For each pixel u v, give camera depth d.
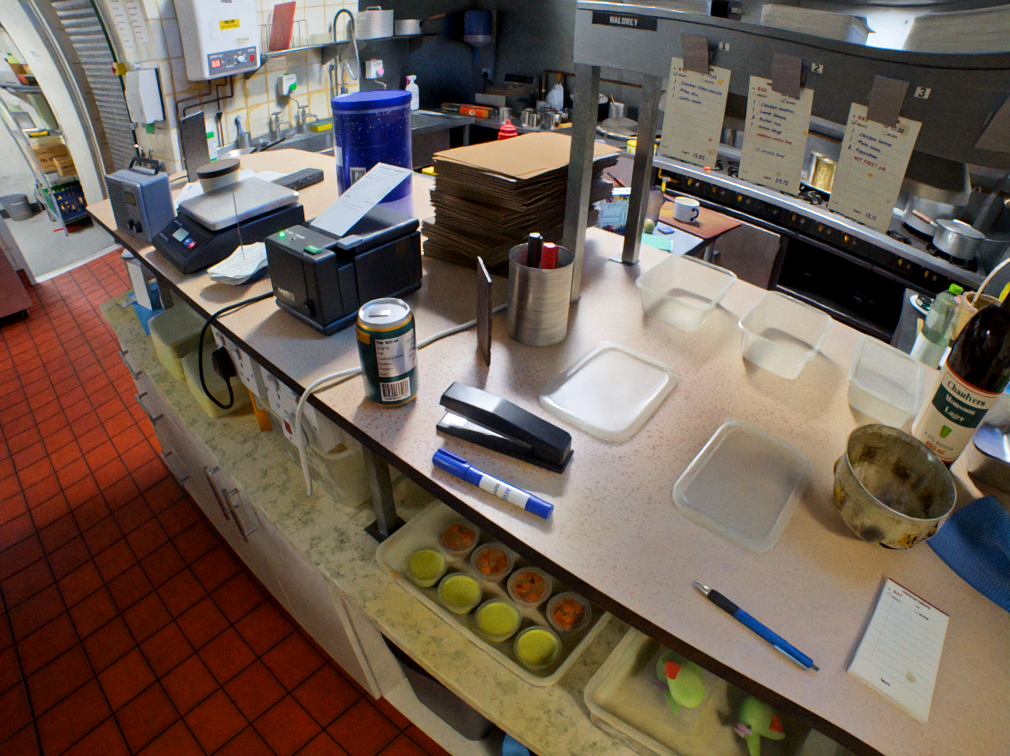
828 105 0.466
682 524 0.520
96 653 1.388
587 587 0.471
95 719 1.239
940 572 0.453
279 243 0.724
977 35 0.393
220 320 0.790
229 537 1.599
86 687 1.303
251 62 2.471
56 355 2.708
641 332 0.795
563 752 0.608
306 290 0.721
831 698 0.362
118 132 3.154
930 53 0.385
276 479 0.962
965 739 0.332
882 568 0.464
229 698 1.355
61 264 3.809
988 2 2.023
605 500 0.543
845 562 0.474
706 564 0.481
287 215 1.019
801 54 0.456
